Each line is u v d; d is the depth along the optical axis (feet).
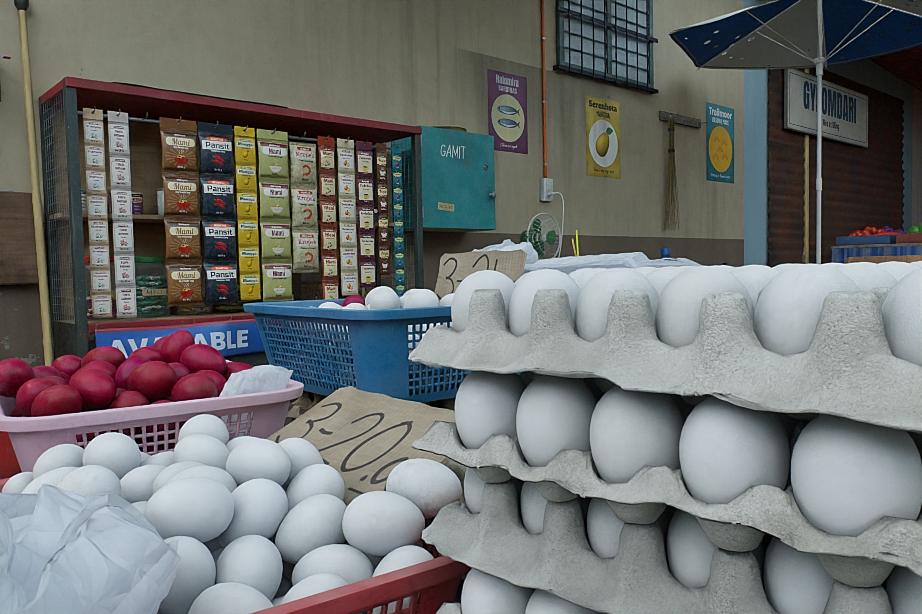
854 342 0.860
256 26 9.941
